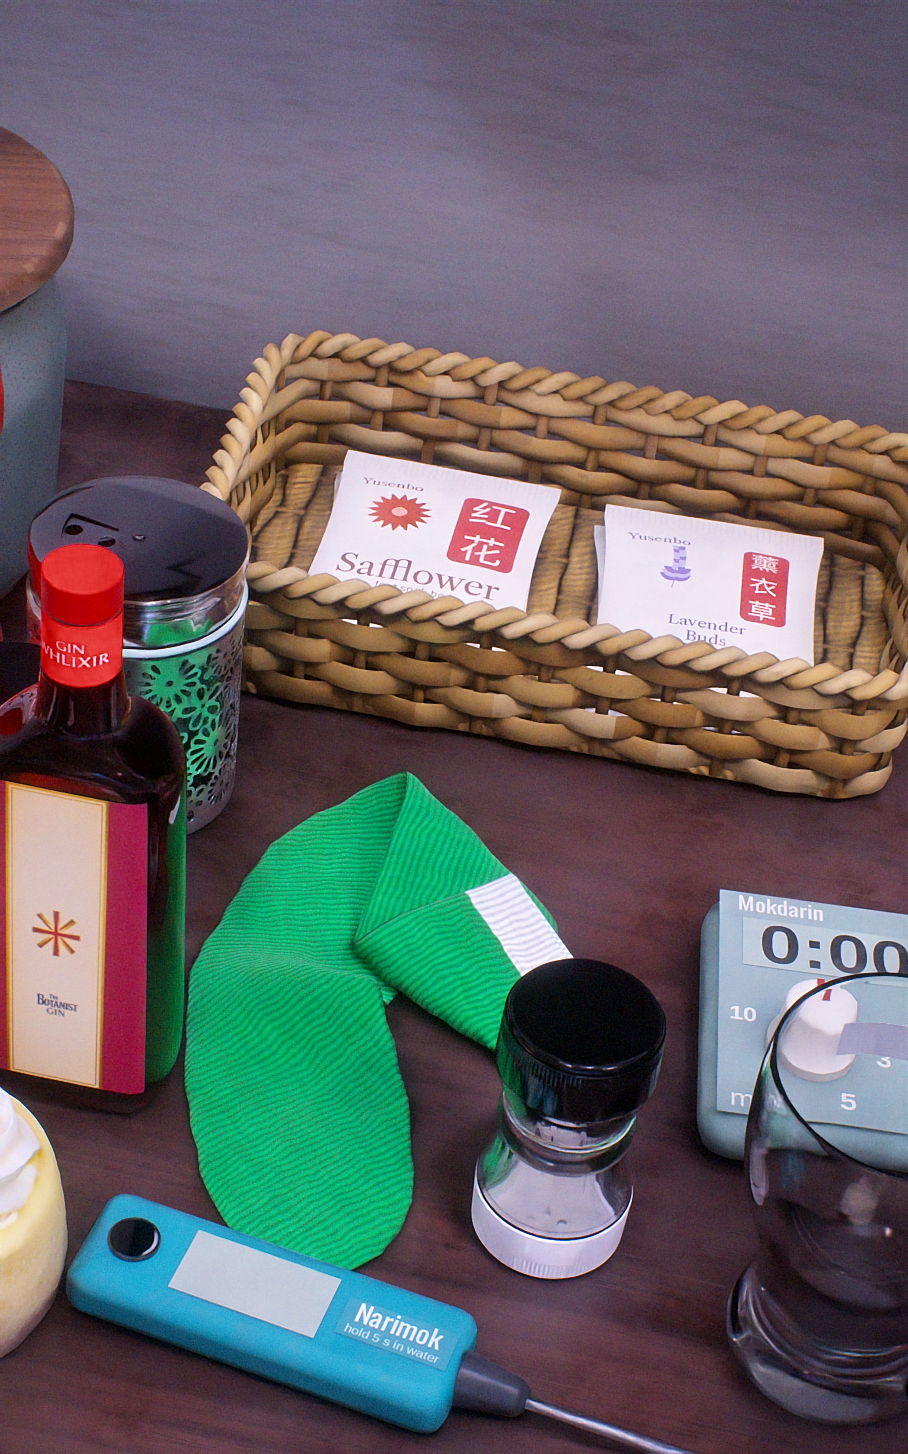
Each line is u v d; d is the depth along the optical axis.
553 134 0.930
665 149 0.925
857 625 0.929
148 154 0.968
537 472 0.964
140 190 0.978
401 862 0.797
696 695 0.839
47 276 0.822
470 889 0.789
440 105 0.932
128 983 0.691
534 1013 0.660
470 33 0.913
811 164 0.918
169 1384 0.661
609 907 0.814
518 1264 0.696
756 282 0.951
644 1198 0.724
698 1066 0.746
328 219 0.969
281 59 0.933
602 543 0.943
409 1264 0.698
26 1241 0.649
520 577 0.905
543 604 0.920
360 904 0.799
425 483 0.943
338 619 0.843
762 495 0.952
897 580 0.933
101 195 0.982
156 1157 0.718
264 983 0.752
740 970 0.763
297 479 0.965
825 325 0.956
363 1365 0.652
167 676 0.769
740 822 0.851
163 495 0.791
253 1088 0.737
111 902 0.673
